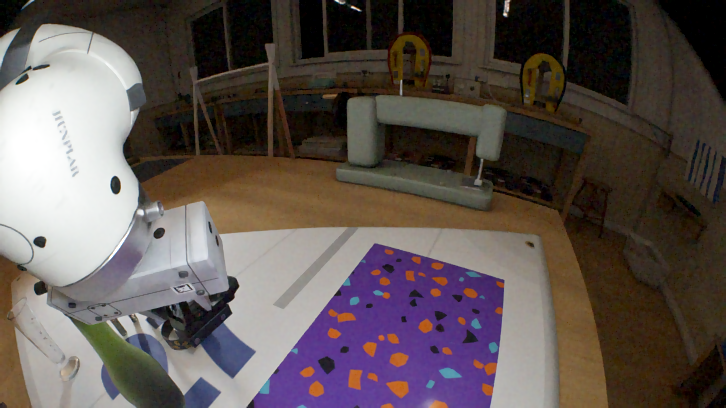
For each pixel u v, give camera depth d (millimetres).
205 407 302
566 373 311
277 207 728
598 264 1498
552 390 294
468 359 349
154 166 1337
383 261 523
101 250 91
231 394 319
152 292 154
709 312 623
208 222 161
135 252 113
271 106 1770
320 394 321
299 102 2206
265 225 652
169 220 148
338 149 2449
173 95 3461
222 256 191
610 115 1375
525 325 386
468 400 302
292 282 485
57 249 69
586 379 296
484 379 322
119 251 102
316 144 2536
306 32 39844
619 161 1547
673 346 860
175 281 153
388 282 476
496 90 1846
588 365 313
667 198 1117
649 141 1234
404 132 2524
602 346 986
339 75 2411
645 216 1559
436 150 2487
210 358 361
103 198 82
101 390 300
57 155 52
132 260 113
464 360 348
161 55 2886
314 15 35893
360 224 638
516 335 373
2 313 407
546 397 288
